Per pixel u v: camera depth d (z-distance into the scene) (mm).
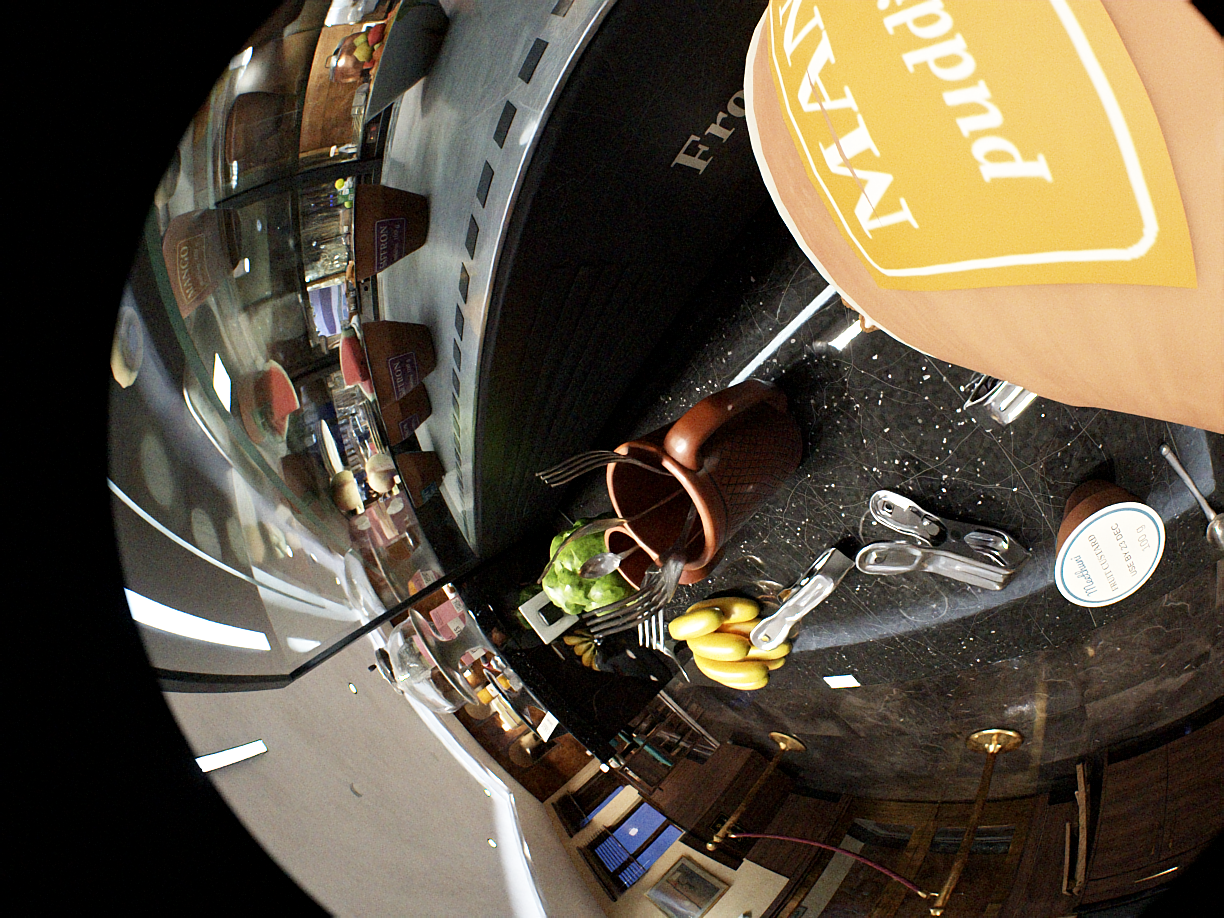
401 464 322
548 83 69
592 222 134
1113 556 116
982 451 200
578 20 54
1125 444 138
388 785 908
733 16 68
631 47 66
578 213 124
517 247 117
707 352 294
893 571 205
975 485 210
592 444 448
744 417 234
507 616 511
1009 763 964
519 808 2463
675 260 206
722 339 282
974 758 1082
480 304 137
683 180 145
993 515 208
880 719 1327
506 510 384
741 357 278
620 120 93
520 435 260
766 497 236
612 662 580
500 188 100
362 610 2814
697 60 83
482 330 148
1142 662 524
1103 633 630
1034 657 803
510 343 165
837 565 265
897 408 225
